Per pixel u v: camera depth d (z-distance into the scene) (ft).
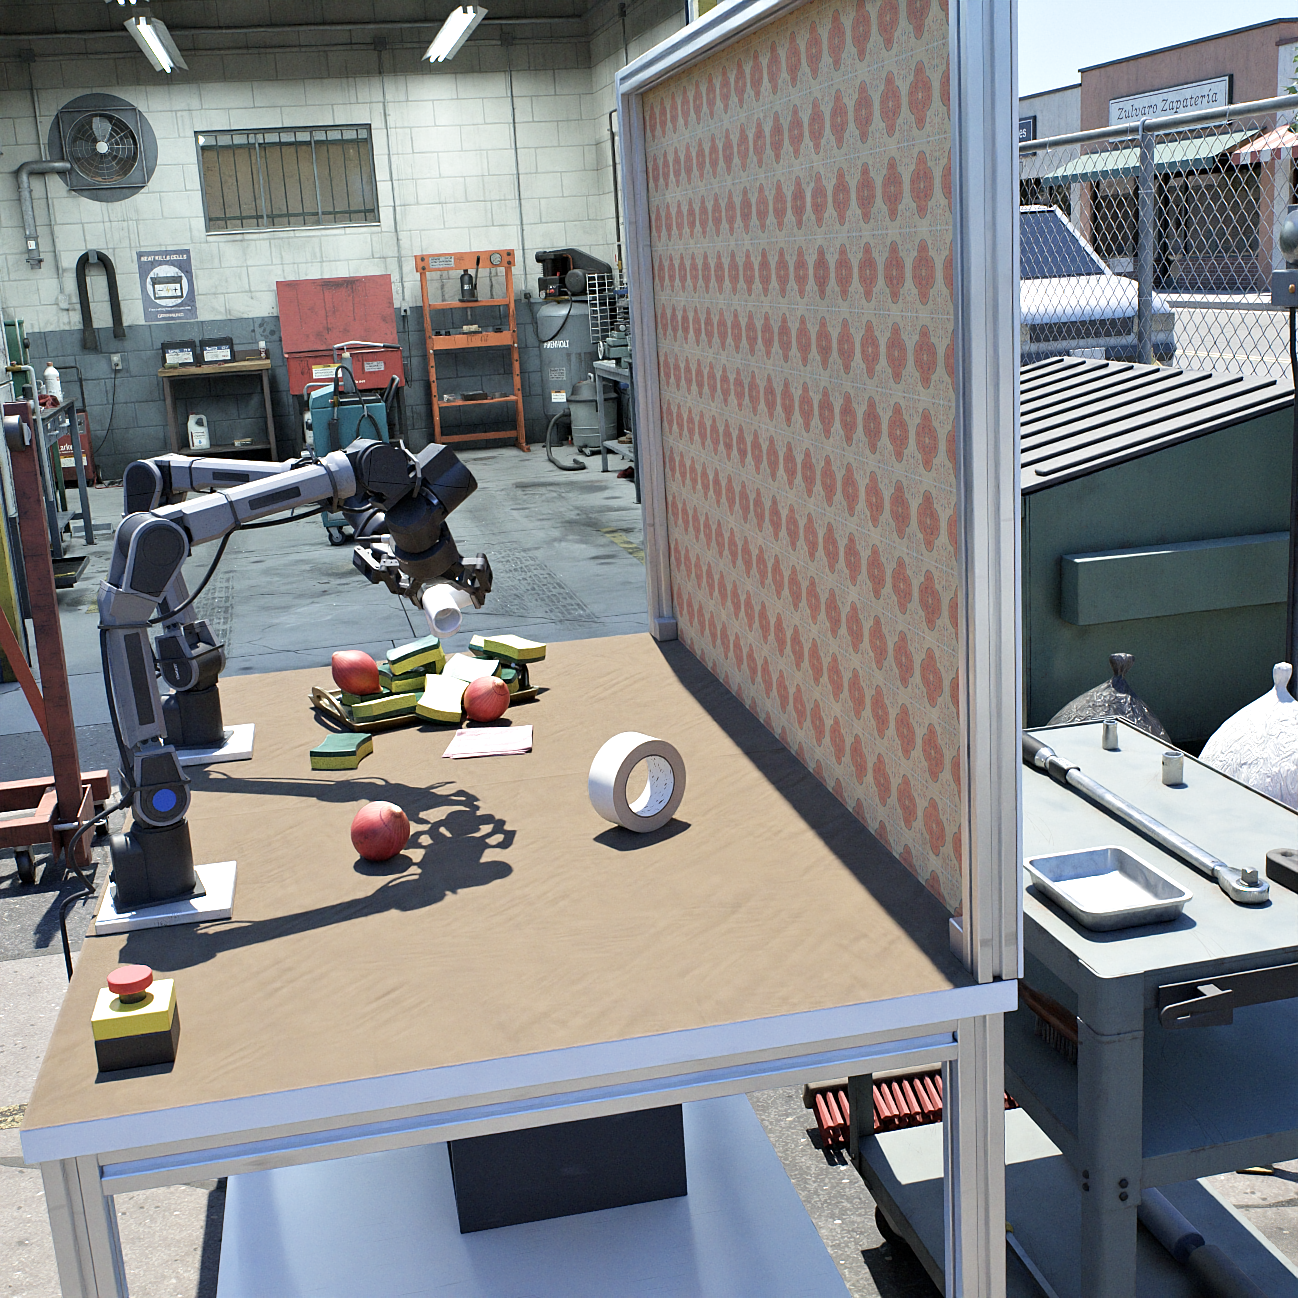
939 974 5.121
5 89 40.494
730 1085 4.974
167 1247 8.648
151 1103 4.624
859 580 6.194
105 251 41.841
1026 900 5.977
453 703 8.215
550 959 5.409
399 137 42.856
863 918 5.579
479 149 43.386
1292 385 14.621
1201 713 14.883
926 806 5.718
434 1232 7.311
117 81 41.029
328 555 29.509
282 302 42.753
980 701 4.818
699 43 7.220
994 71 4.410
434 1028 4.972
